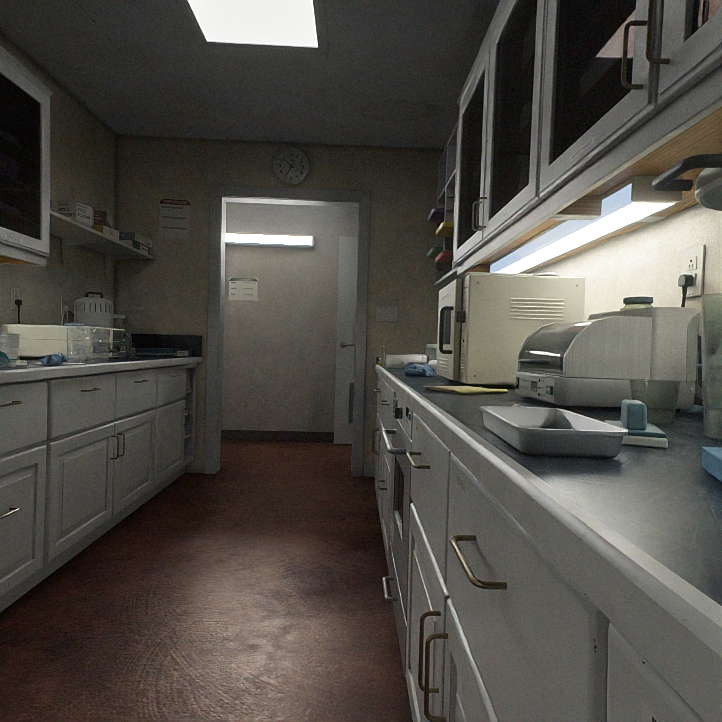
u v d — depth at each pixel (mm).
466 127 2423
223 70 2842
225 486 3504
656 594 253
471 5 2256
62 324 2997
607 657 343
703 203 488
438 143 3741
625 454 574
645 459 551
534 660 448
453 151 2856
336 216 5149
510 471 485
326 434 5185
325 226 5148
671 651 239
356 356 3843
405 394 1391
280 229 5137
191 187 3806
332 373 5177
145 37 2570
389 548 1949
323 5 2275
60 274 3114
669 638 241
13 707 1400
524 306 1477
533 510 414
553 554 373
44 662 1587
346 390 5046
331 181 3831
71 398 2103
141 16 2409
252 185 3817
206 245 3817
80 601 1946
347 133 3610
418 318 3866
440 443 930
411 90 2991
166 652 1640
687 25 771
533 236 1821
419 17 2343
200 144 3802
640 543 307
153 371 2950
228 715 1375
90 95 3198
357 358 3844
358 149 3832
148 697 1438
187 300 3821
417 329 3868
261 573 2202
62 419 2044
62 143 3112
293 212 5138
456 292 1569
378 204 3843
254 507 3074
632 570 275
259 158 3815
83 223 2960
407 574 1373
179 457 3462
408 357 2642
